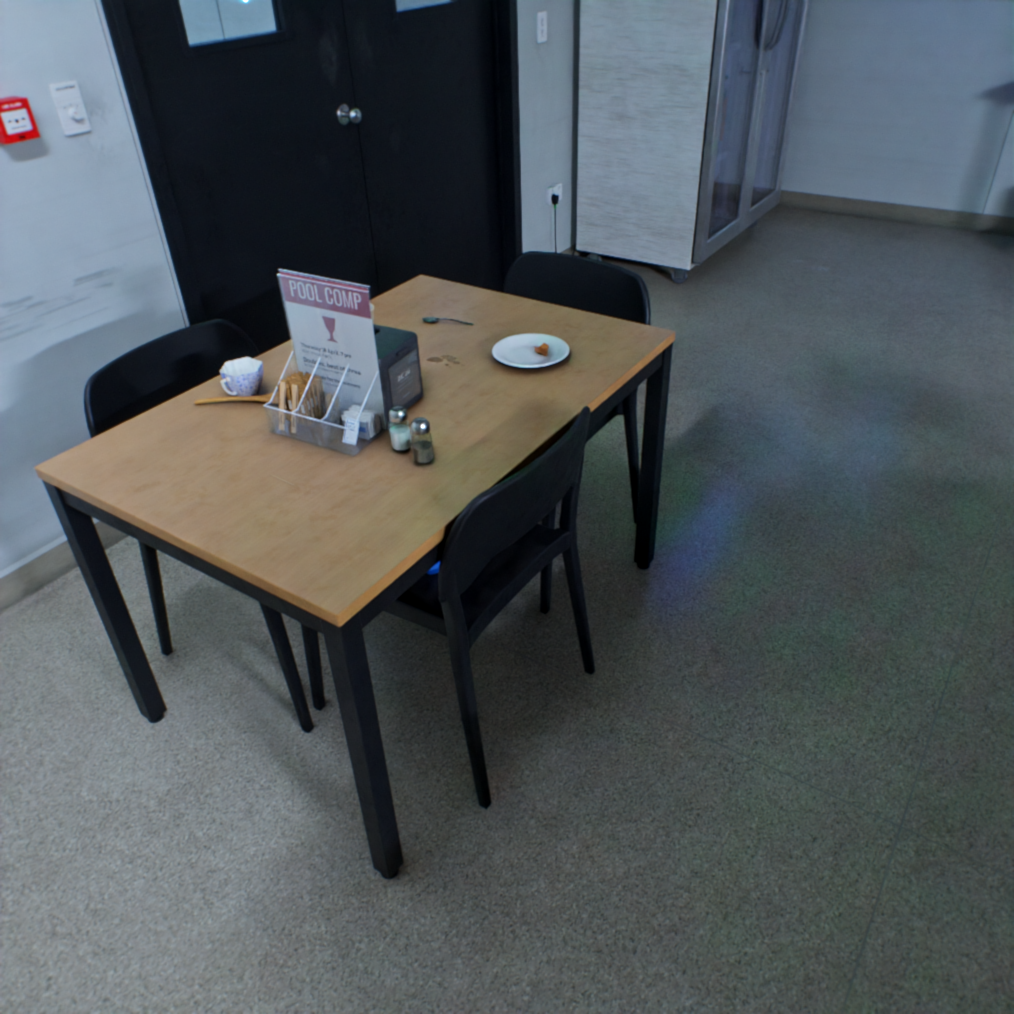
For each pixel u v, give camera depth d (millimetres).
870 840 1760
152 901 1702
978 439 3005
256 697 2129
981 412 3157
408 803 1864
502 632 2289
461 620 1591
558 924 1635
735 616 2311
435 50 3320
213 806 1875
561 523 1894
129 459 1668
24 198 2144
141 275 2472
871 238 4746
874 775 1887
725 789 1868
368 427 1680
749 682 2117
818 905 1651
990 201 4661
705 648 2217
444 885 1707
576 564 1955
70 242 2272
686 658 2190
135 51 2256
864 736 1973
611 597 2390
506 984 1549
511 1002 1524
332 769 1944
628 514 2709
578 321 2144
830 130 4916
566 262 2378
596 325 2121
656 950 1590
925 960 1564
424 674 2173
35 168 2145
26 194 2145
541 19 3696
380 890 1703
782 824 1795
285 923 1655
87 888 1730
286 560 1393
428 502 1516
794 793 1855
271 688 2152
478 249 3951
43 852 1800
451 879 1717
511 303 2255
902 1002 1507
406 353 1732
